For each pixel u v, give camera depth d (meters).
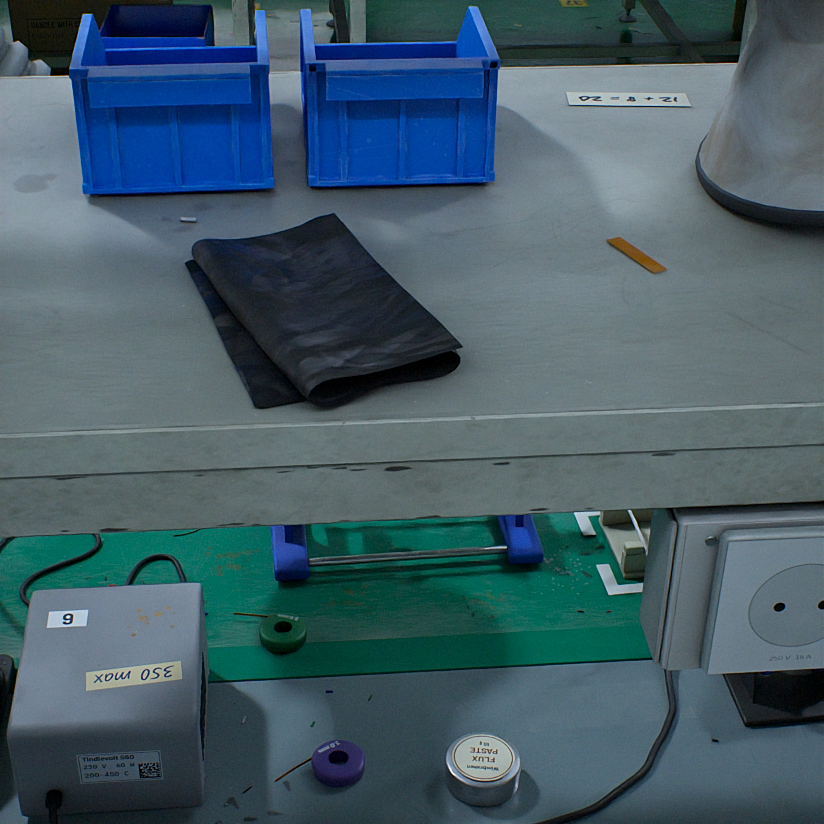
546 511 0.660
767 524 0.672
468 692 1.219
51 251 0.757
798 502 0.683
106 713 1.063
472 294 0.724
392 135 0.812
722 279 0.741
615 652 1.261
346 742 1.153
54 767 1.065
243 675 1.231
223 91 0.772
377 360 0.635
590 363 0.669
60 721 1.056
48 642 1.121
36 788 1.075
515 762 1.122
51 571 1.343
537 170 0.853
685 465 0.653
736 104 0.800
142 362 0.665
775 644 0.700
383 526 1.407
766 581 0.678
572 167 0.858
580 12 5.348
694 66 1.007
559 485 0.653
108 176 0.807
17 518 0.636
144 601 1.159
